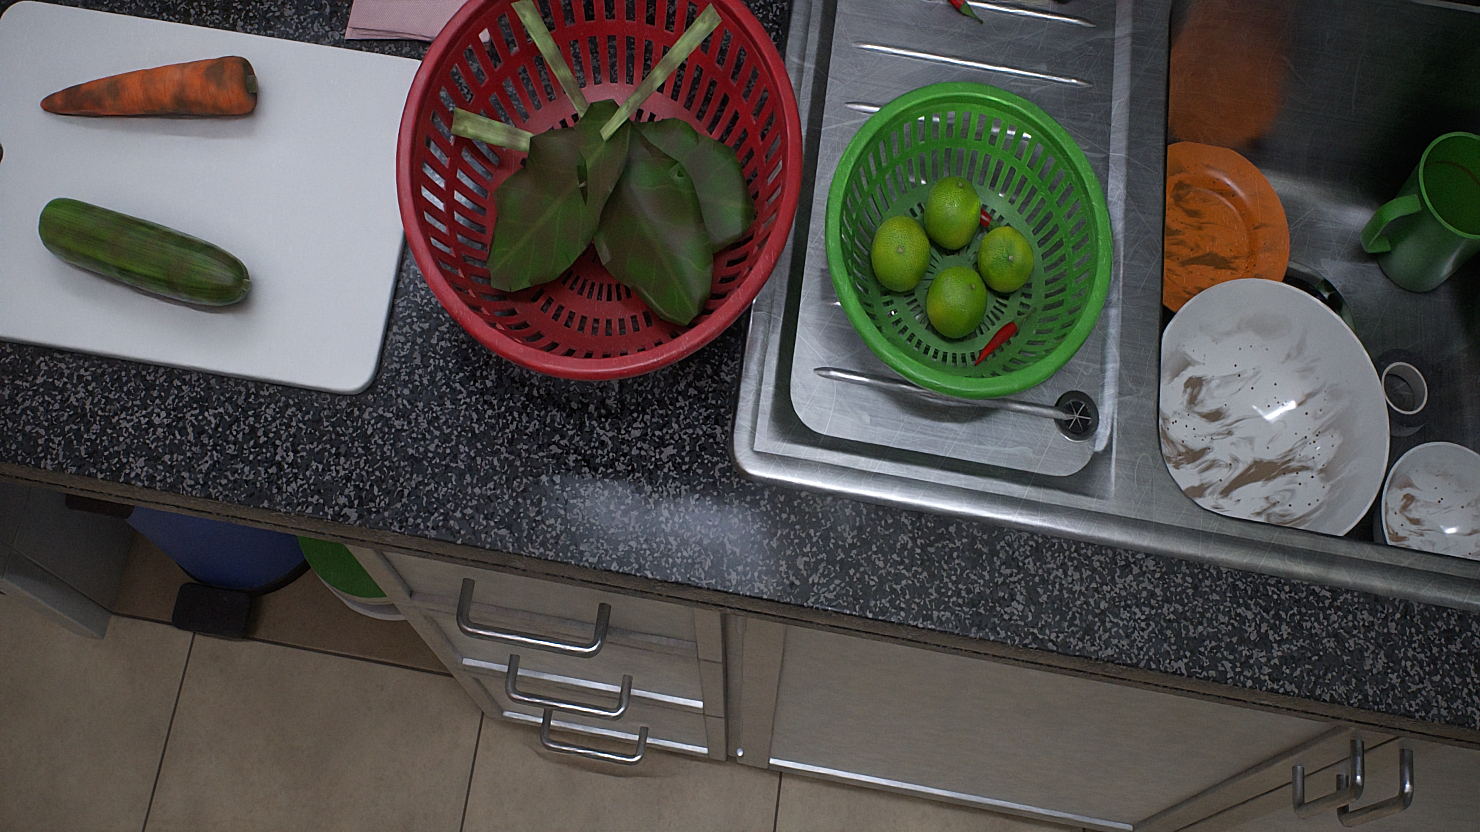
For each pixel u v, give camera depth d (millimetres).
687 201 875
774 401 892
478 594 1089
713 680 1193
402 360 896
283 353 885
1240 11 1046
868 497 872
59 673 1661
